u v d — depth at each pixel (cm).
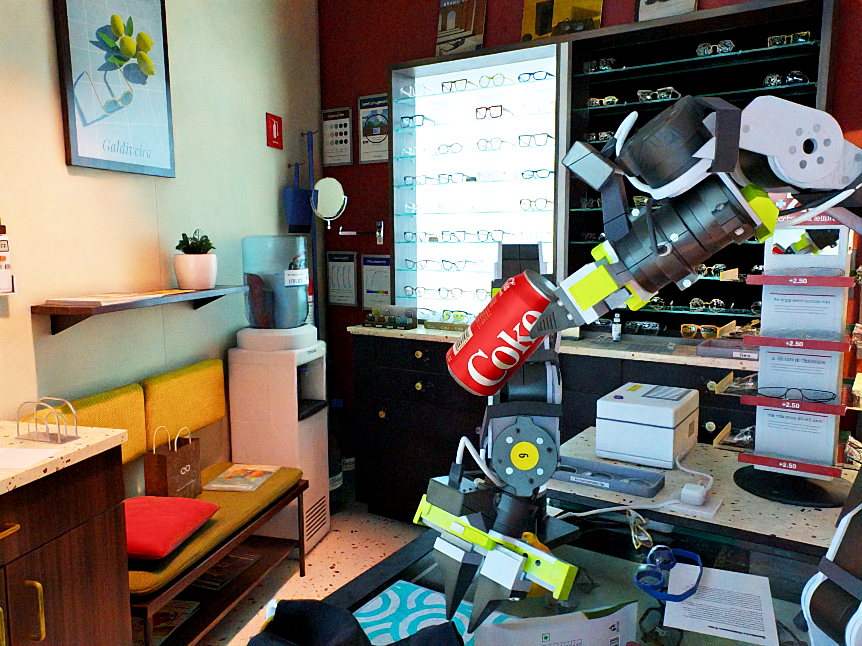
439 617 88.1
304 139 363.5
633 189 291.9
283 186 342.4
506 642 72.3
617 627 75.8
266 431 289.6
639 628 107.1
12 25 191.5
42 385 203.6
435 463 311.2
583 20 295.7
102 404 215.5
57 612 156.4
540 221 315.9
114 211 230.0
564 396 273.9
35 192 199.6
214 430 289.6
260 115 319.4
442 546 73.7
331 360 383.7
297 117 355.2
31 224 198.5
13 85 192.0
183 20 263.3
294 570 286.8
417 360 310.4
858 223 61.4
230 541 224.7
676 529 115.6
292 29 347.9
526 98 313.3
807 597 65.6
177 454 233.8
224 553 221.3
